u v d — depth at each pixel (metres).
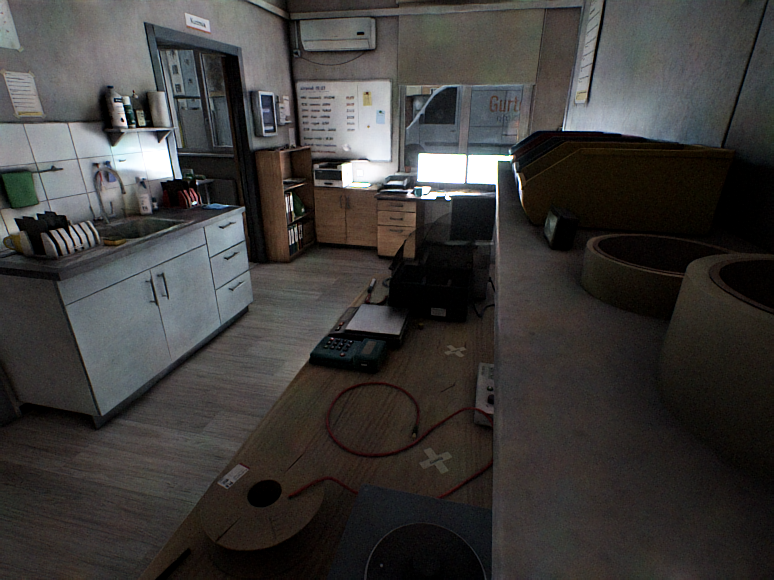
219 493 0.694
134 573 1.516
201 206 3.155
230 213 3.005
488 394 0.982
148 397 2.455
